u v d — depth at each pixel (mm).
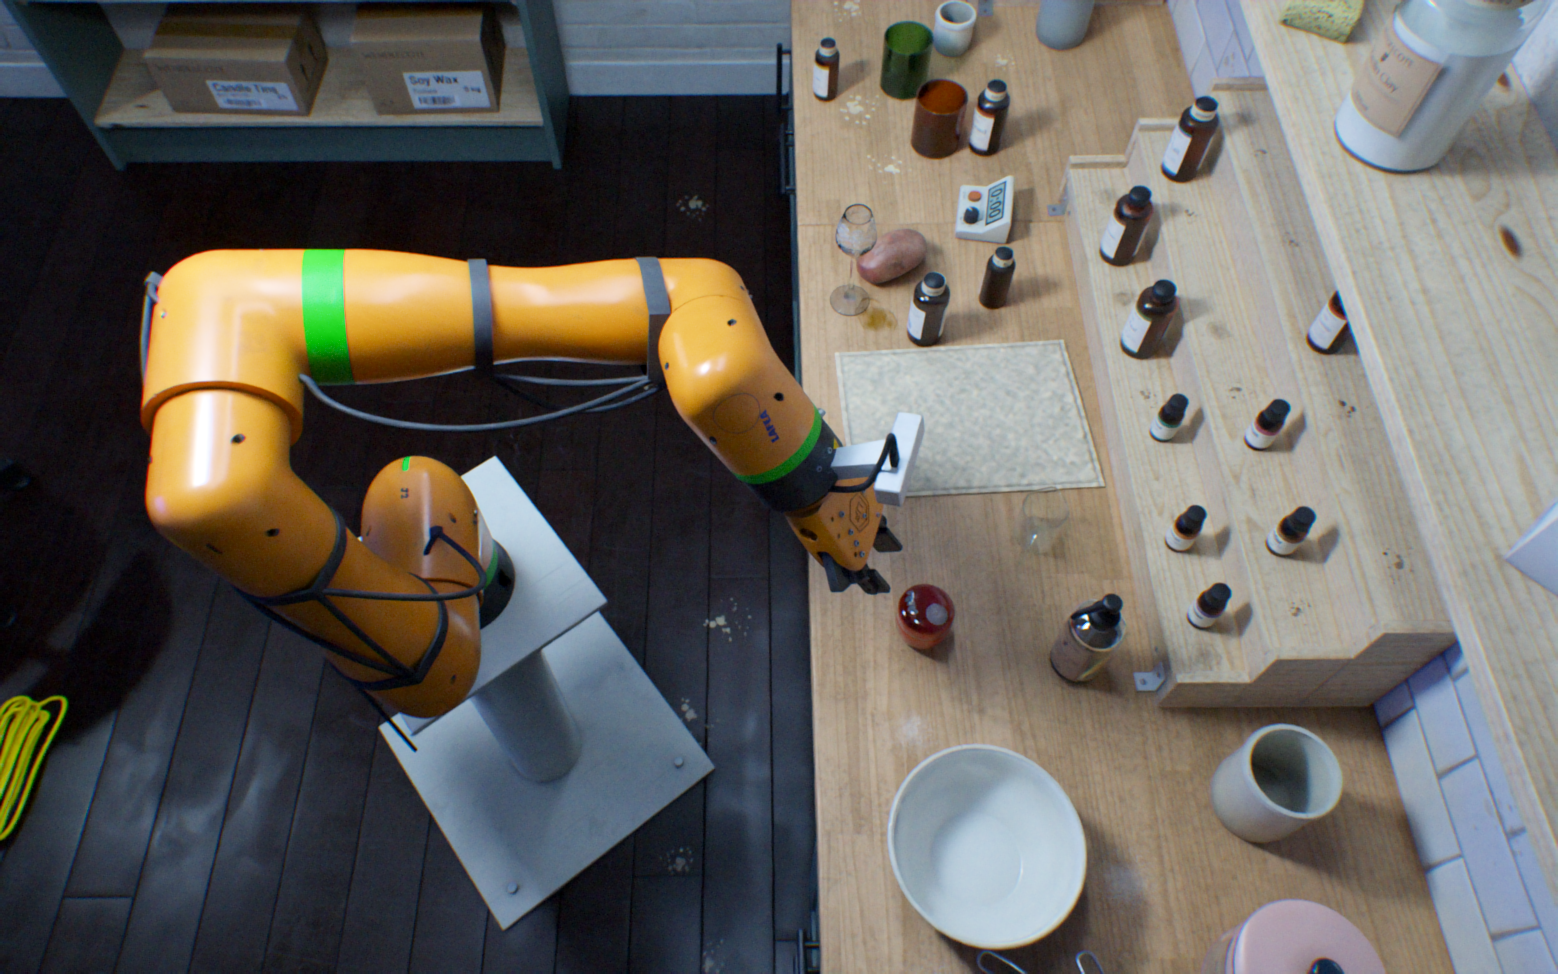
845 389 1516
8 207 2920
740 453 1035
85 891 2059
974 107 1797
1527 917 1039
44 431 2568
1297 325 1313
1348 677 1209
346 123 2853
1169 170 1514
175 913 2038
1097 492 1435
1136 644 1330
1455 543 804
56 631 2319
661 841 2094
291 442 1018
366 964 1992
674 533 2422
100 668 2277
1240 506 1269
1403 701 1228
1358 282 927
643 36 2971
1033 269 1625
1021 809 1210
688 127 3058
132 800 2142
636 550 2402
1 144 3036
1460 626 786
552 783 2137
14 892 2060
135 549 2413
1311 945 1045
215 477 894
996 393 1510
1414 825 1209
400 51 2694
